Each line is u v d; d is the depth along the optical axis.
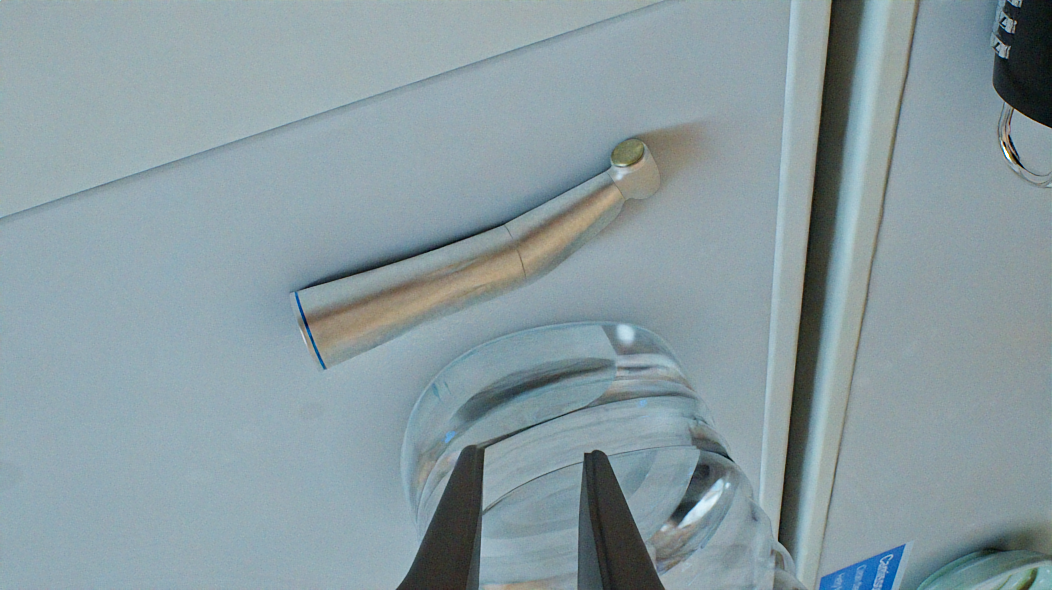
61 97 0.184
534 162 0.233
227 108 0.197
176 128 0.196
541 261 0.236
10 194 0.194
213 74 0.190
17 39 0.174
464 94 0.213
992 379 0.389
